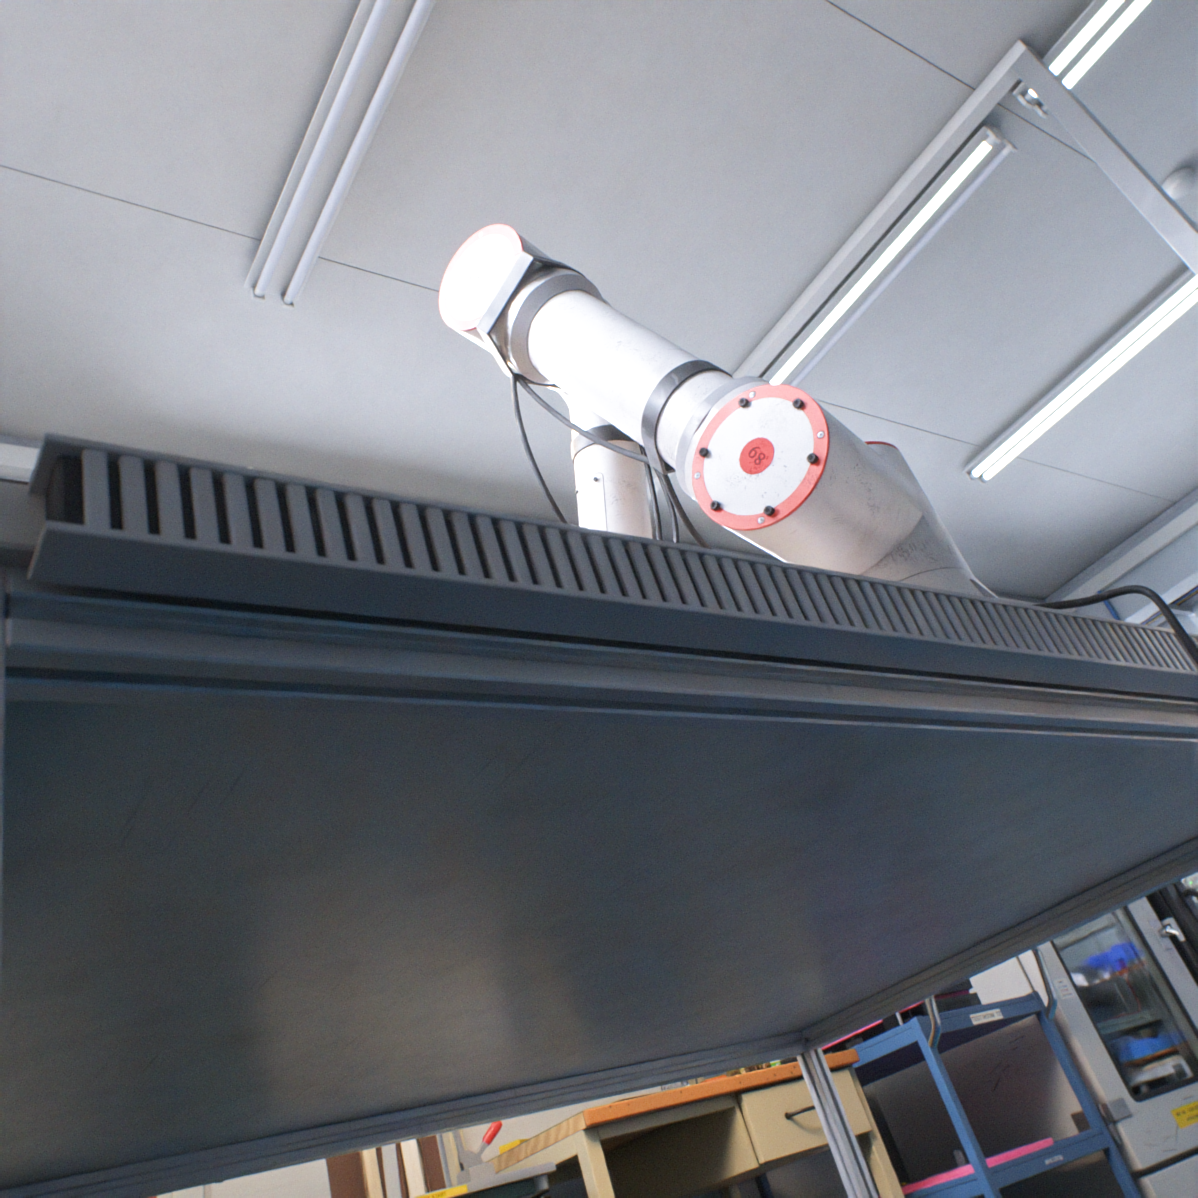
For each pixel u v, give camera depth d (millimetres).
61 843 564
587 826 766
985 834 1122
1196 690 852
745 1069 2373
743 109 2859
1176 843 1474
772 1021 1793
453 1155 2437
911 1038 2465
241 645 411
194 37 2319
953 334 3895
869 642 601
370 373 3260
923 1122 3059
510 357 1061
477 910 855
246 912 719
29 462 2992
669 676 540
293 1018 964
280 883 693
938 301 3721
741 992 1487
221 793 568
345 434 3445
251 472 412
